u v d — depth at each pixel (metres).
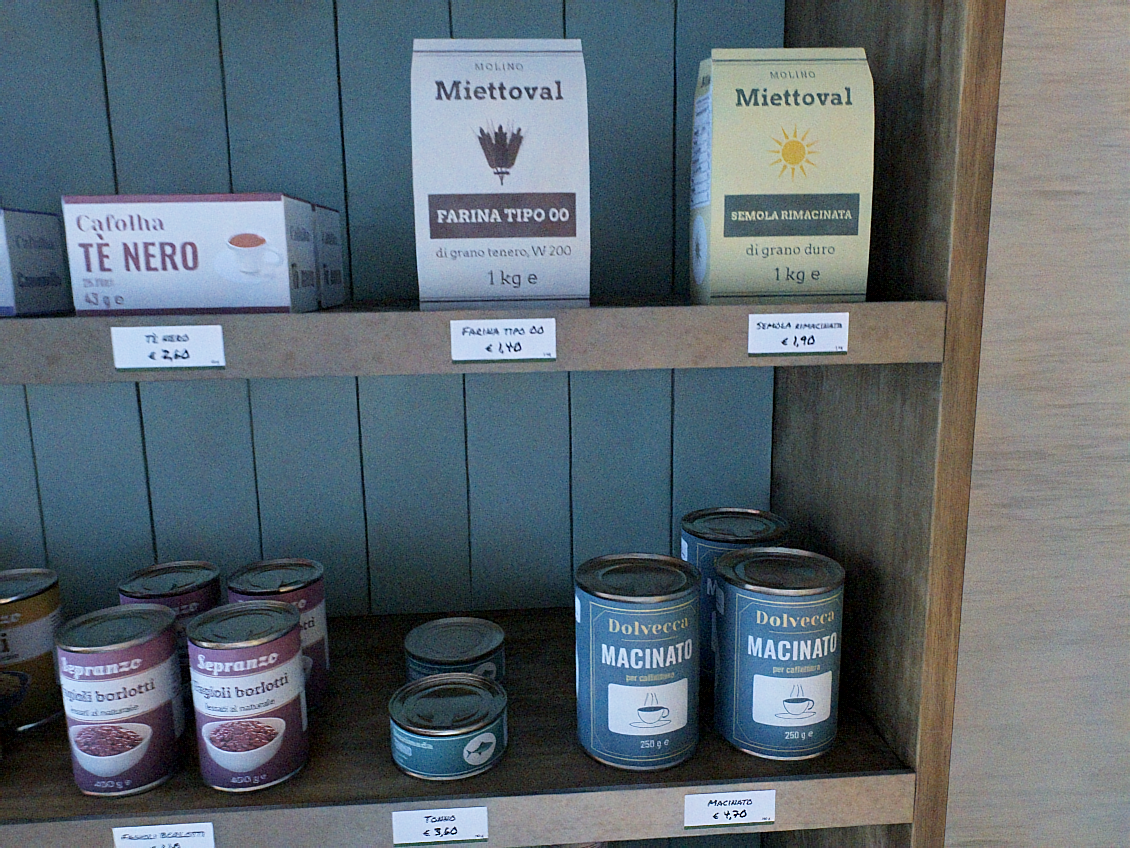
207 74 0.774
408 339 0.505
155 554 0.852
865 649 0.660
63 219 0.787
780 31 0.801
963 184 0.513
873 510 0.639
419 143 0.507
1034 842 1.003
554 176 0.513
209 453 0.836
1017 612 0.947
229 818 0.552
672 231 0.828
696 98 0.574
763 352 0.520
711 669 0.717
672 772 0.593
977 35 0.498
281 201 0.511
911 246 0.568
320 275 0.607
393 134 0.794
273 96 0.780
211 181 0.790
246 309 0.521
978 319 0.529
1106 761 0.990
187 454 0.834
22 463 0.825
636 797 0.570
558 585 0.884
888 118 0.596
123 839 0.549
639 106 0.805
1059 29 0.837
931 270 0.543
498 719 0.602
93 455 0.827
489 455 0.854
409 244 0.813
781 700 0.594
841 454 0.696
